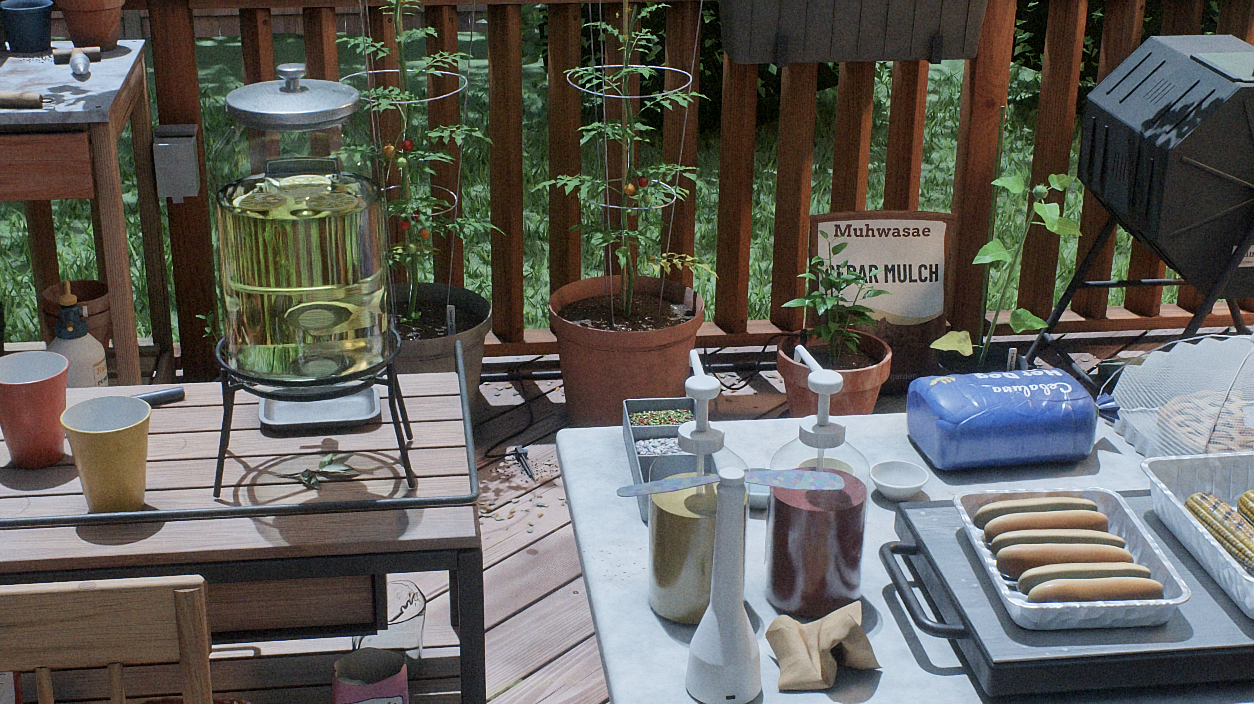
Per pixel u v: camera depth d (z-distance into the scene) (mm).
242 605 1957
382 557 1909
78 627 1629
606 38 4171
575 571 3504
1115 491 2127
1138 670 1797
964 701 1810
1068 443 2284
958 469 2278
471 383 3954
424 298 4124
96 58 3710
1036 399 2282
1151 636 1818
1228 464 2077
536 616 3347
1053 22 4289
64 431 2069
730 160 4302
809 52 3961
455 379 2306
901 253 4203
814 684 1820
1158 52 4051
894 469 2252
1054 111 4350
